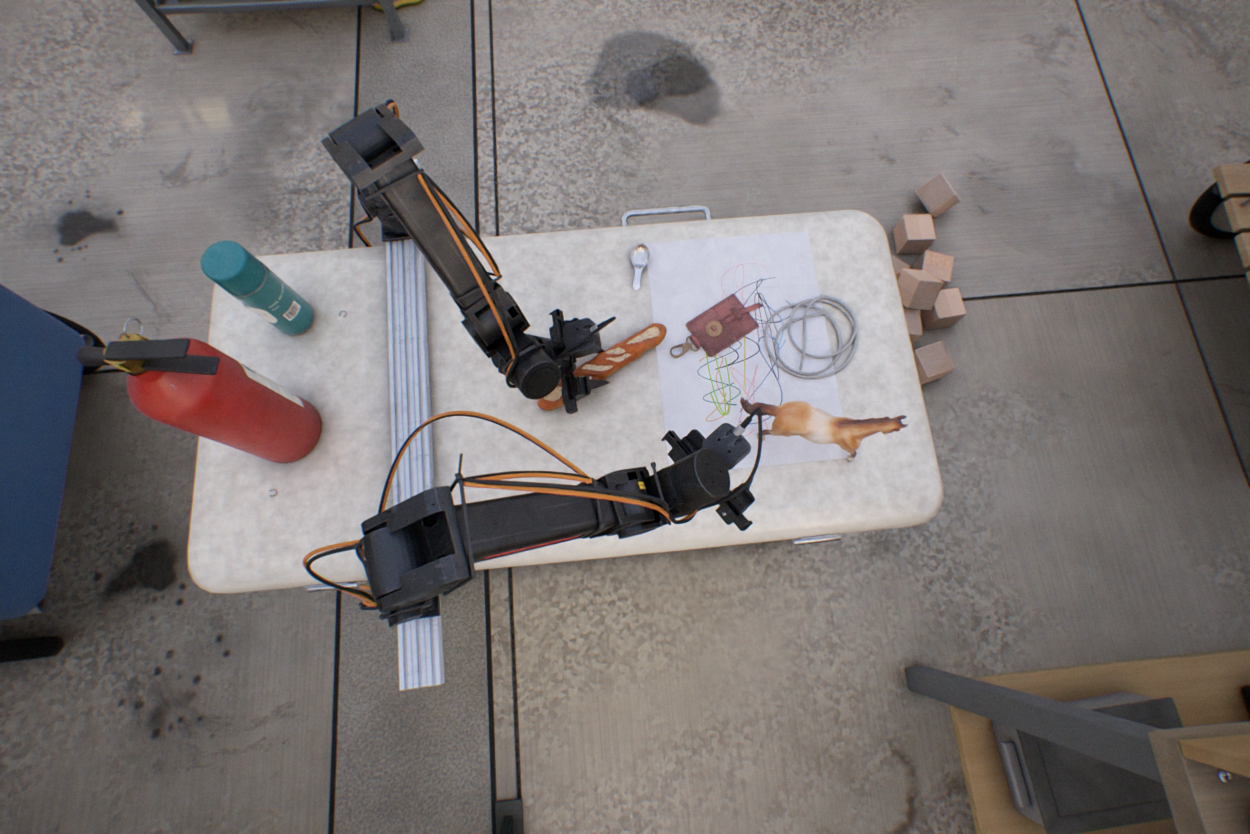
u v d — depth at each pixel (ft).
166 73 6.419
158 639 4.949
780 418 3.054
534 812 4.665
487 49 6.571
